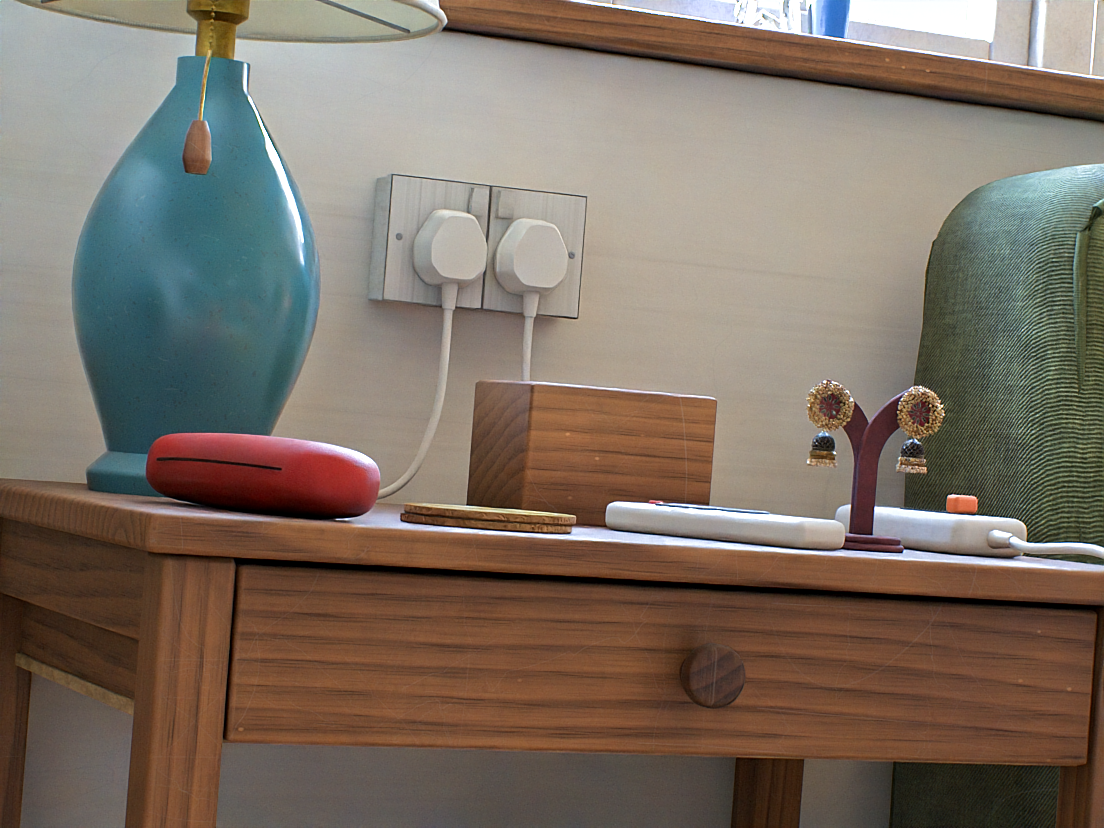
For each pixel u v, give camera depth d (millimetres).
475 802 1956
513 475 1708
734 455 2033
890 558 1534
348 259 1909
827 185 2059
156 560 1391
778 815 1974
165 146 1641
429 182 1898
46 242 1824
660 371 2007
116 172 1655
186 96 1661
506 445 1720
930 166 2094
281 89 1887
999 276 1936
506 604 1457
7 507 1637
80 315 1649
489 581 1453
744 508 2037
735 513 1584
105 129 1839
